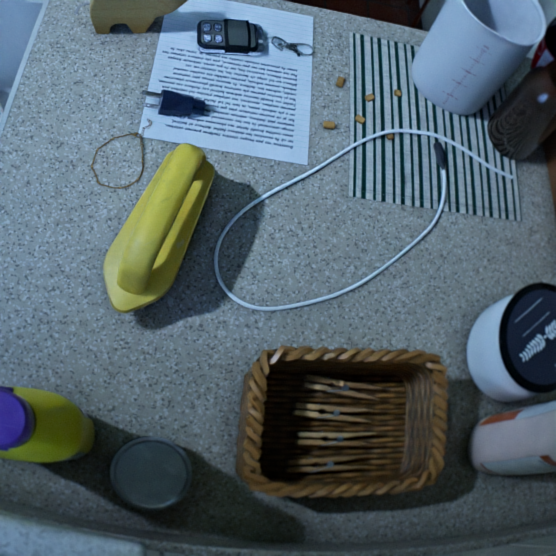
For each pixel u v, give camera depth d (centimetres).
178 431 47.4
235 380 50.1
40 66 65.5
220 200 59.0
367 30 71.9
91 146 61.0
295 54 68.9
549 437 34.7
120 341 51.2
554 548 29.3
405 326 53.4
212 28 68.2
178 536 40.9
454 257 57.4
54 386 48.6
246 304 53.5
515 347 45.4
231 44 66.9
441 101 65.5
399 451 46.1
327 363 47.1
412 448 44.7
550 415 36.1
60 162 59.8
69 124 62.1
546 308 47.3
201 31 67.8
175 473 43.3
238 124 63.5
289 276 55.5
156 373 50.0
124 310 49.4
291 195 59.9
